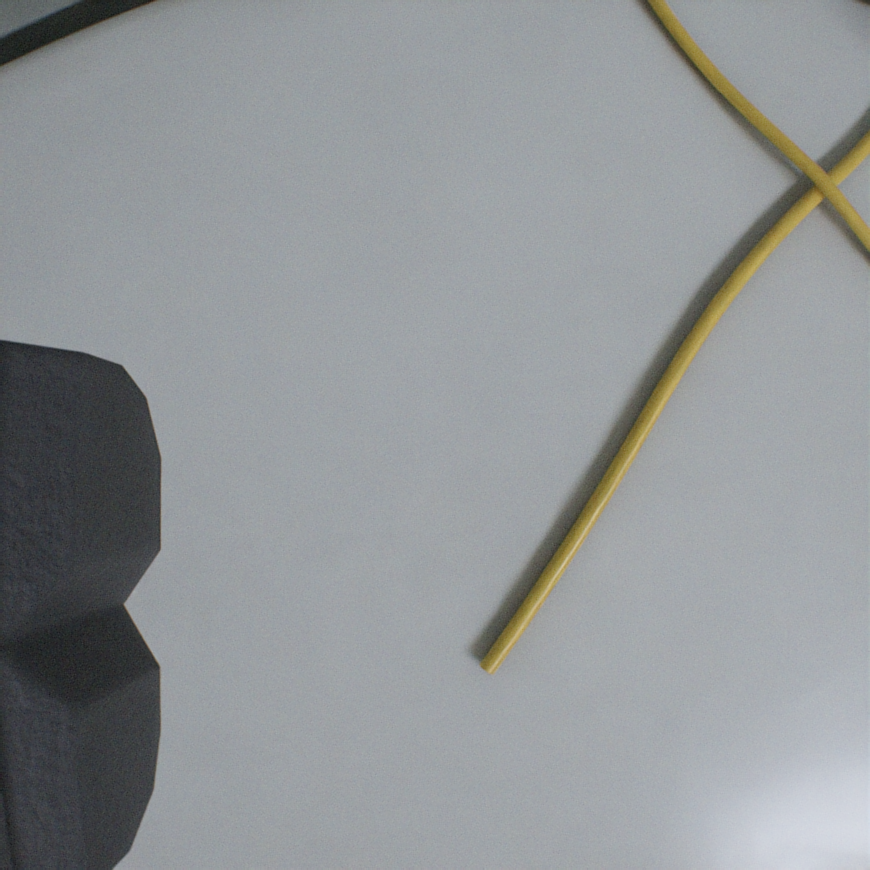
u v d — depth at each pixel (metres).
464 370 0.197
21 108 0.200
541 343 0.197
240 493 0.199
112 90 0.199
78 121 0.199
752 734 0.196
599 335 0.197
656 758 0.197
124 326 0.199
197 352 0.199
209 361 0.199
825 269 0.196
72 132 0.199
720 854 0.196
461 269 0.197
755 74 0.196
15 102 0.200
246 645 0.199
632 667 0.197
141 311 0.199
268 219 0.198
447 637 0.198
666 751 0.197
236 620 0.199
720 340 0.196
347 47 0.198
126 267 0.199
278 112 0.198
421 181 0.198
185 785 0.199
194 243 0.199
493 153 0.197
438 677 0.198
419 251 0.198
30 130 0.200
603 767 0.197
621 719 0.197
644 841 0.197
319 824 0.198
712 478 0.196
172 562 0.199
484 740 0.198
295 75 0.198
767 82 0.196
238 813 0.199
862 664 0.196
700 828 0.196
